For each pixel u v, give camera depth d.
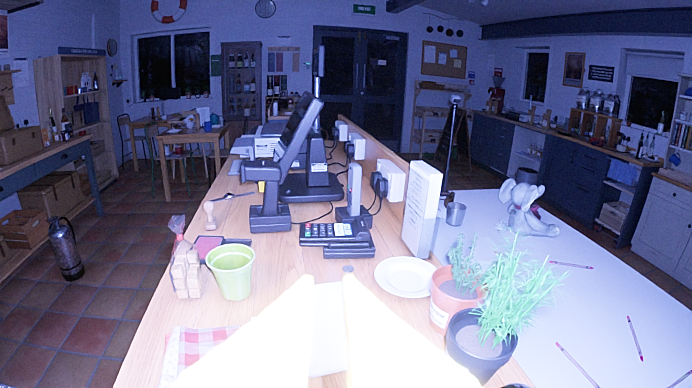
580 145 2.734
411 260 0.678
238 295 0.547
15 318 1.235
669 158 1.908
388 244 0.776
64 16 2.519
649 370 0.398
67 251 1.637
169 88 4.467
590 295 0.675
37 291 1.509
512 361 0.407
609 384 0.403
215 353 0.053
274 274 0.643
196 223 0.840
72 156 2.183
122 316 1.503
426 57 4.883
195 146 4.812
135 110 4.422
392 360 0.052
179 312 0.504
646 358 0.430
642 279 0.699
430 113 4.818
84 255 2.009
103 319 1.442
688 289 1.519
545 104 3.753
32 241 1.651
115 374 1.121
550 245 0.953
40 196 1.902
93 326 1.373
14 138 1.509
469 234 1.047
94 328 1.361
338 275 0.650
